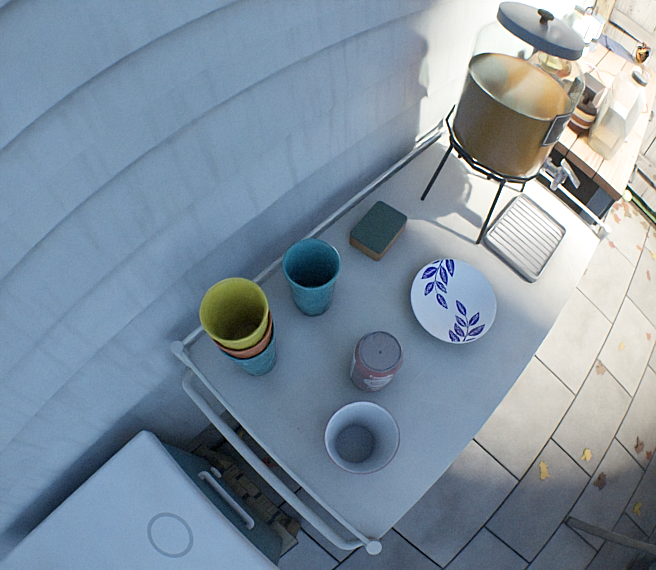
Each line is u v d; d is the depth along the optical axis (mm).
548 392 1444
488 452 1366
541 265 695
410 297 687
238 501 873
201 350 650
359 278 702
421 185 789
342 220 753
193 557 563
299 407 611
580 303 1607
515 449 1355
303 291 572
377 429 552
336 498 551
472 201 774
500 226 745
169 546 569
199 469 809
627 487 1222
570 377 1465
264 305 470
